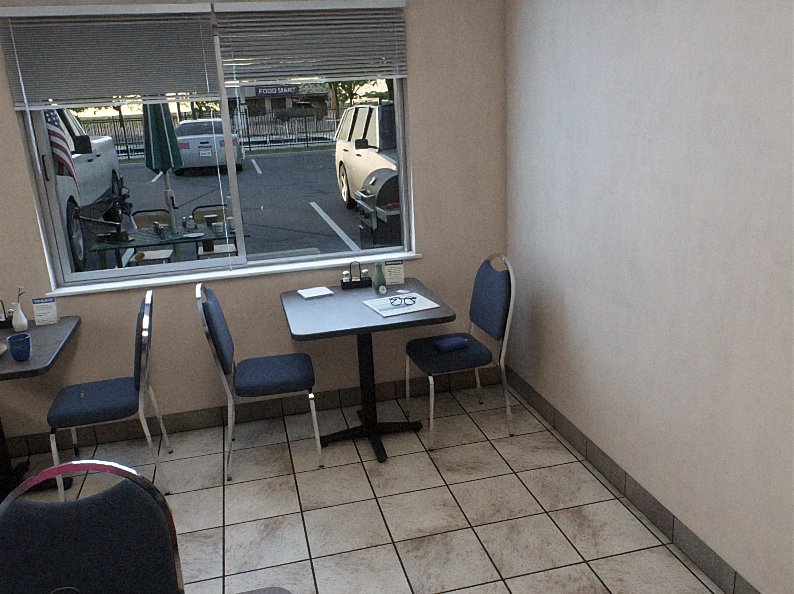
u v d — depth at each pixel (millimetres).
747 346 2130
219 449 3564
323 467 3331
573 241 3156
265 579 2566
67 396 3154
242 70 3339
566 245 3228
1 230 3304
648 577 2467
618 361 2891
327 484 3180
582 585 2446
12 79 3119
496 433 3570
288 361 3431
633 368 2784
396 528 2827
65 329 3215
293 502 3052
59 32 3108
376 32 3448
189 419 3772
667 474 2637
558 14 3046
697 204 2281
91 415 3000
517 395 4004
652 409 2684
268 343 3772
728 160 2115
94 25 3144
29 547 1573
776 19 1874
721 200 2166
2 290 3376
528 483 3099
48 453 3624
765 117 1951
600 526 2768
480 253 3931
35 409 3567
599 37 2743
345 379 3939
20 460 3566
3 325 3272
